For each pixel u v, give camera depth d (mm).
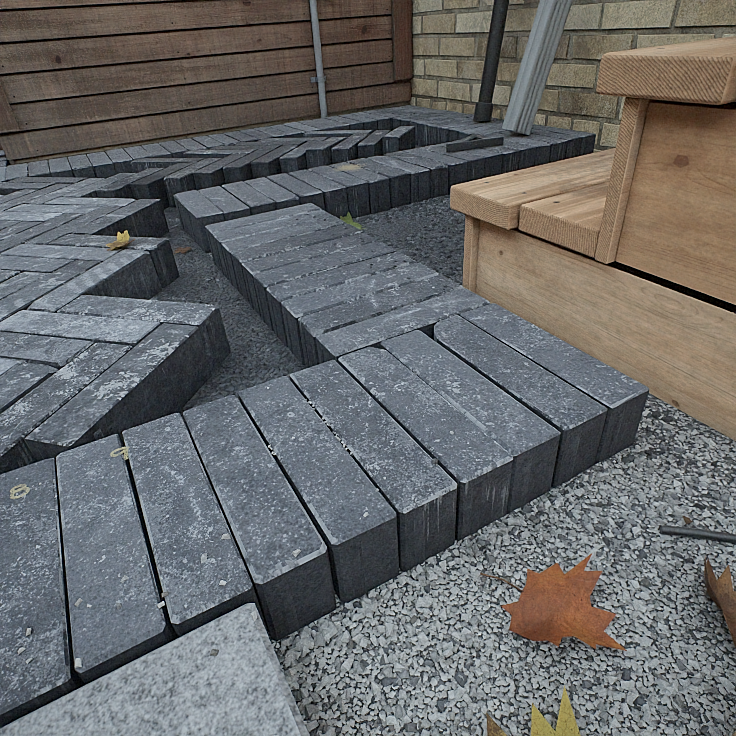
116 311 748
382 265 828
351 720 364
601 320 673
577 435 494
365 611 426
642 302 612
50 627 351
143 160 1639
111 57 1759
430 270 800
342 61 2132
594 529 481
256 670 318
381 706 371
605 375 546
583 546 469
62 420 541
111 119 1851
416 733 355
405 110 2167
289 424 513
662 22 1344
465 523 469
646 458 552
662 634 398
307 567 388
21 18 1608
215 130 2030
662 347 608
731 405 558
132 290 919
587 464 535
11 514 438
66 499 447
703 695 364
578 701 365
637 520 489
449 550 468
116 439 510
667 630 402
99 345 668
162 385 635
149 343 664
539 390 532
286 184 1282
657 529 479
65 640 344
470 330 641
